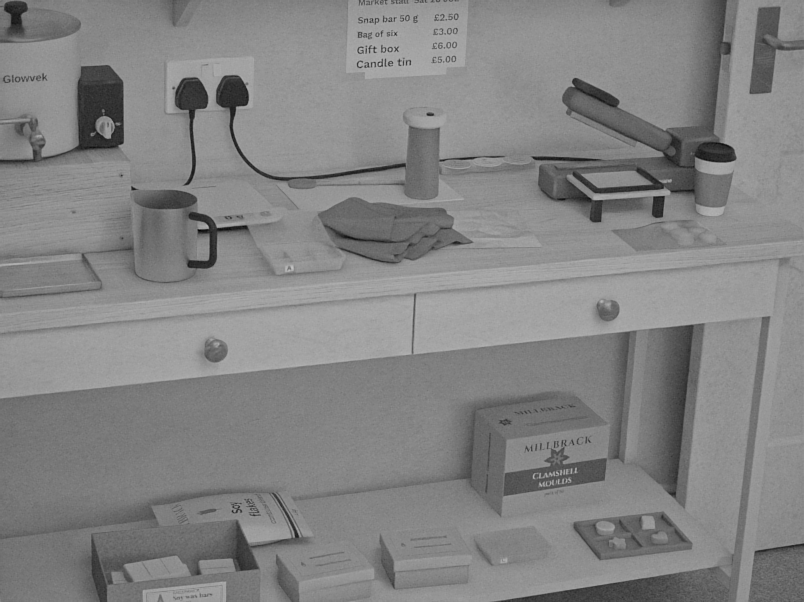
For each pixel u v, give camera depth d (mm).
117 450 3326
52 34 2737
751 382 3555
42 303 2651
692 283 2996
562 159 3348
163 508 3332
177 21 3058
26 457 3271
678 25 3409
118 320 2672
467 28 3270
